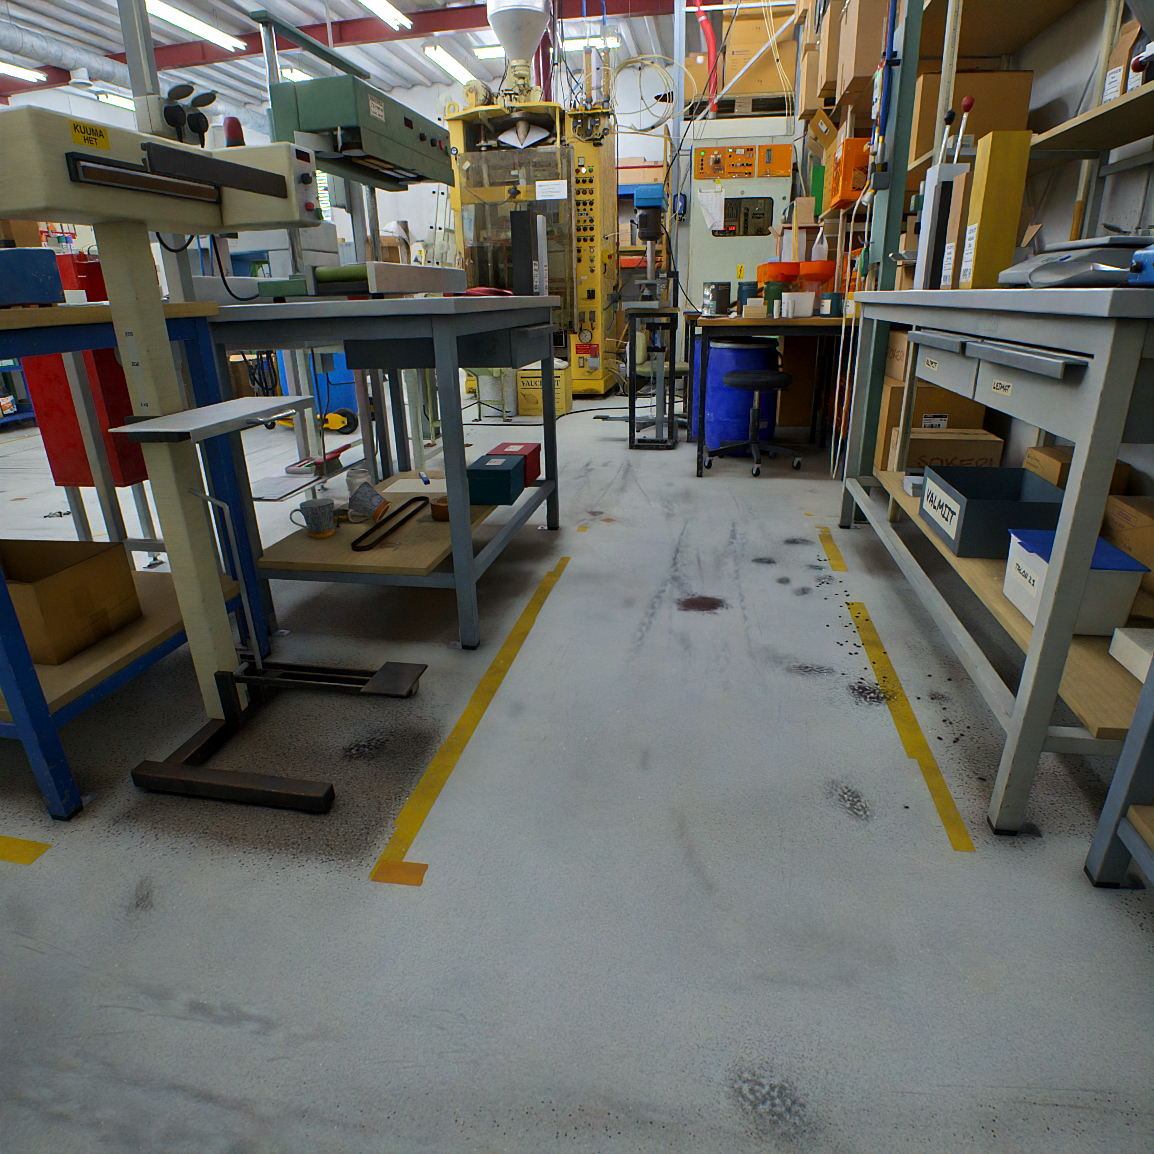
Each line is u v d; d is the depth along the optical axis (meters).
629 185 8.575
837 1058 0.819
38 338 1.129
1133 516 1.580
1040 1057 0.805
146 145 0.925
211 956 0.968
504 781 1.328
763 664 1.725
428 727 1.501
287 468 2.703
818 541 2.564
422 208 9.707
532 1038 0.855
